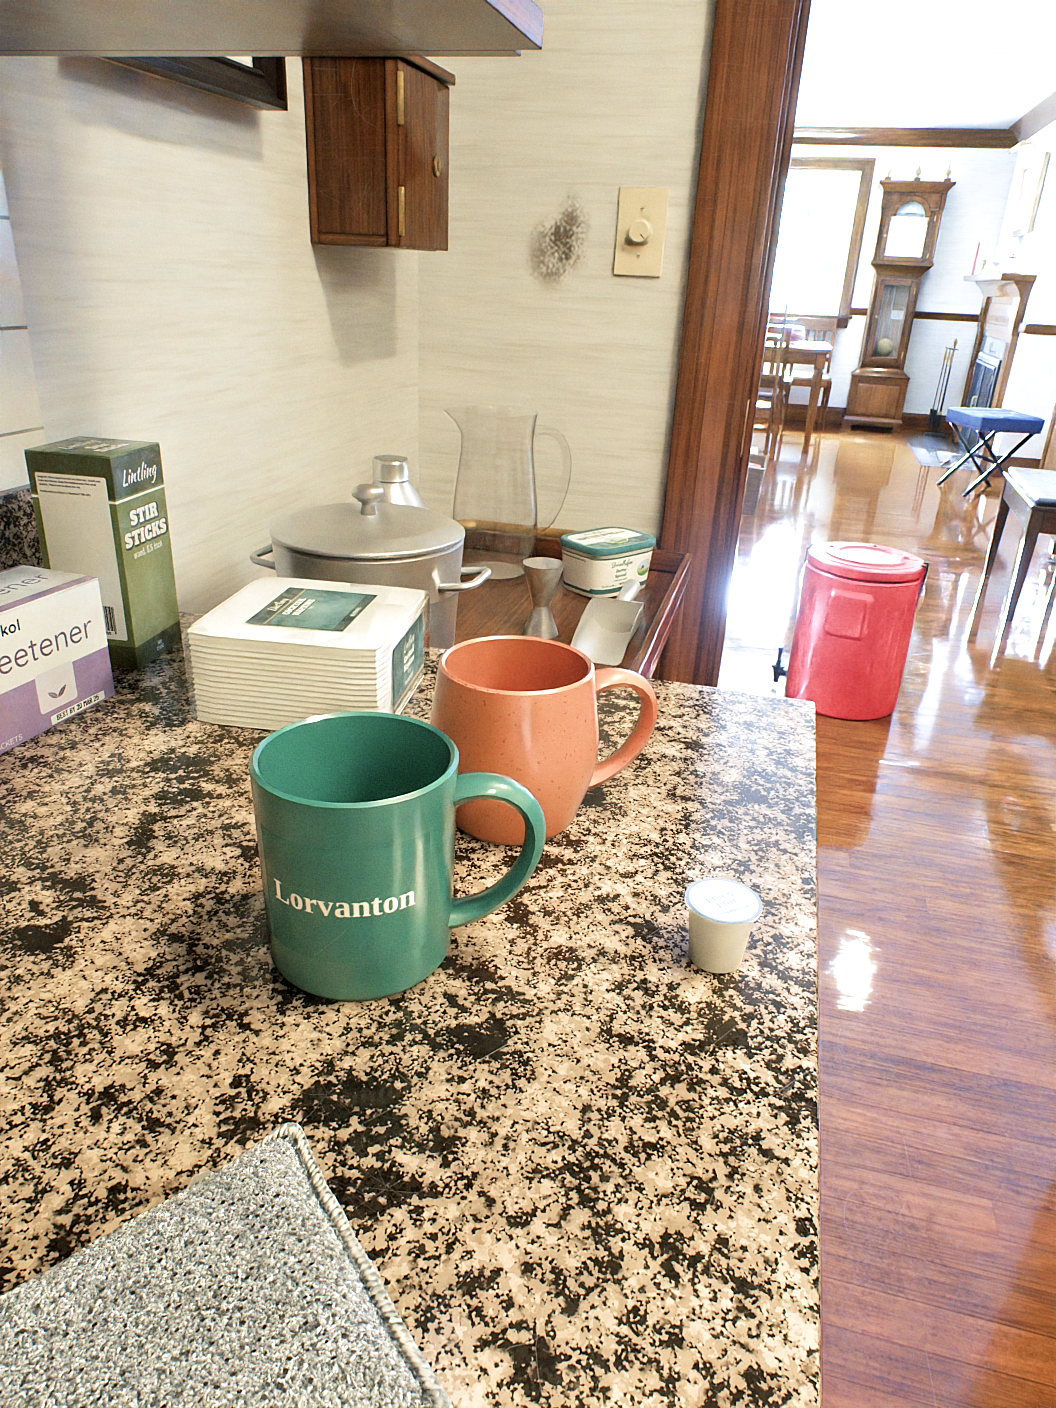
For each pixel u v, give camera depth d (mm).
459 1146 327
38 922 424
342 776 425
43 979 391
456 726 471
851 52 5547
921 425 8923
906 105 7051
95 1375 226
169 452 944
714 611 1548
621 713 656
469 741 468
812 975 416
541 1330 271
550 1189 313
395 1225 299
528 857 393
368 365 1351
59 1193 303
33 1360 231
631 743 523
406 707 648
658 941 432
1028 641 3615
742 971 416
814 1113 347
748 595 3981
